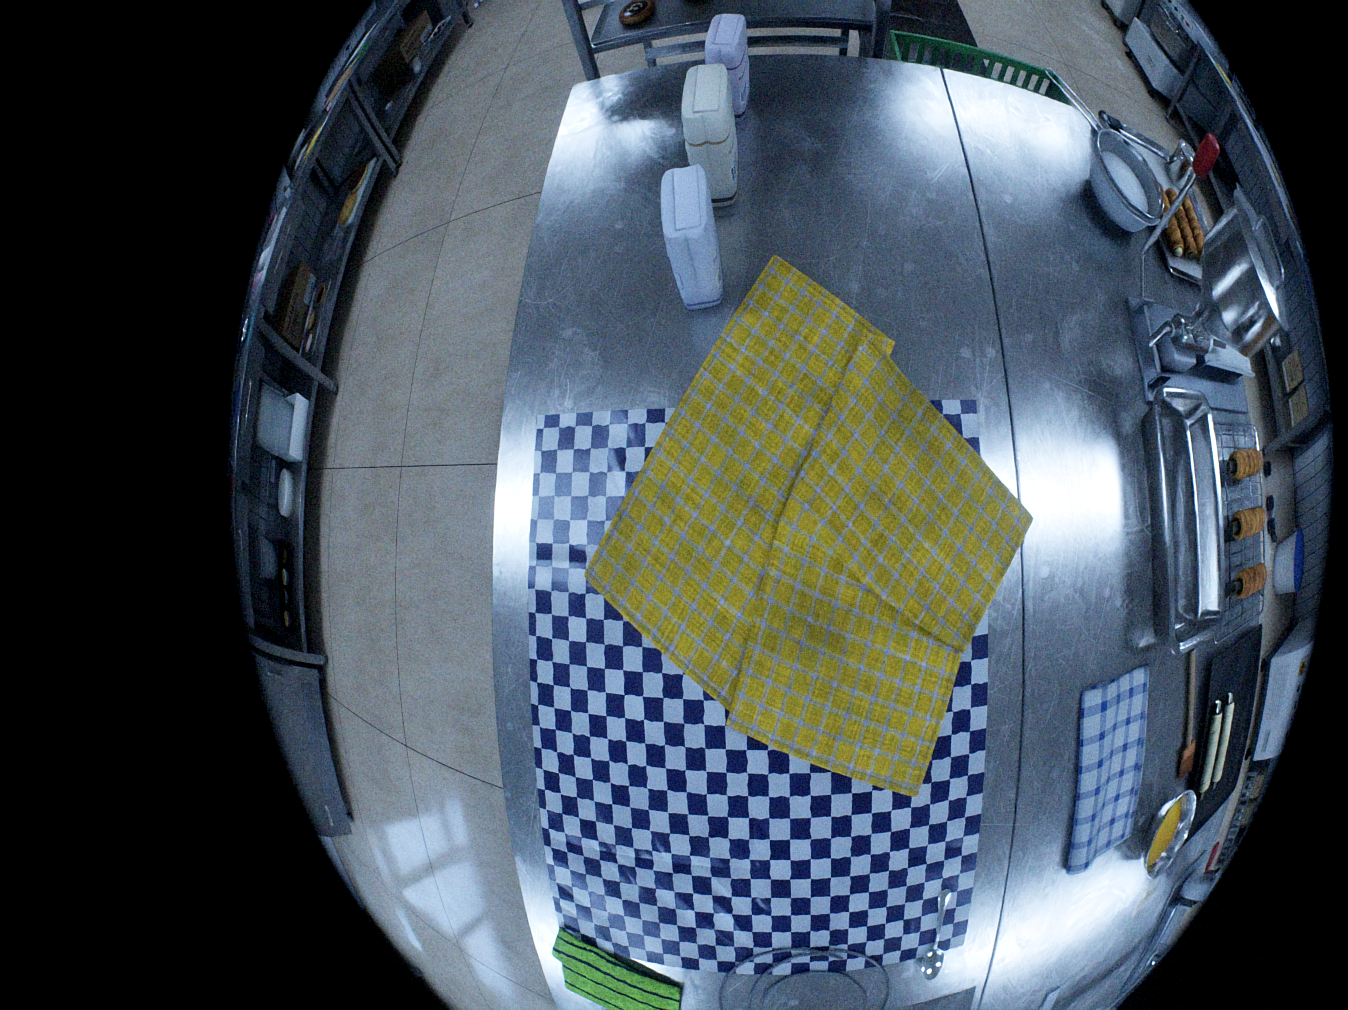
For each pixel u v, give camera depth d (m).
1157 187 0.611
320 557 1.414
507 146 1.765
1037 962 0.454
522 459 0.613
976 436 0.613
